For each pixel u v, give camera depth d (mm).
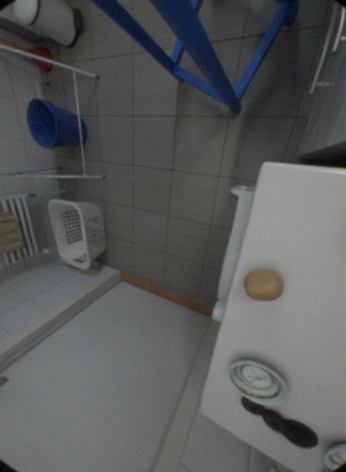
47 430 792
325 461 313
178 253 1374
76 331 1220
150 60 1025
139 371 1030
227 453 715
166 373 1033
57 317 1216
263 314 298
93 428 809
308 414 324
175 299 1540
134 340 1199
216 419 443
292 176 222
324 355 277
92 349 1120
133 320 1342
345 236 219
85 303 1409
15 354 1028
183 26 343
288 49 783
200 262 1318
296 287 262
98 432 799
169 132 1111
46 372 989
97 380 973
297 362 300
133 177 1328
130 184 1357
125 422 834
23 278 1521
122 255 1641
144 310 1437
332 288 243
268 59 819
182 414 802
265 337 311
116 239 1607
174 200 1246
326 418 311
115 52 1093
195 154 1088
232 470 677
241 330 327
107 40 1091
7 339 1040
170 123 1091
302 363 297
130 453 752
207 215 1182
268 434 383
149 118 1135
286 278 264
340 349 264
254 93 878
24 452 726
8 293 1360
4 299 1306
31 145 1434
